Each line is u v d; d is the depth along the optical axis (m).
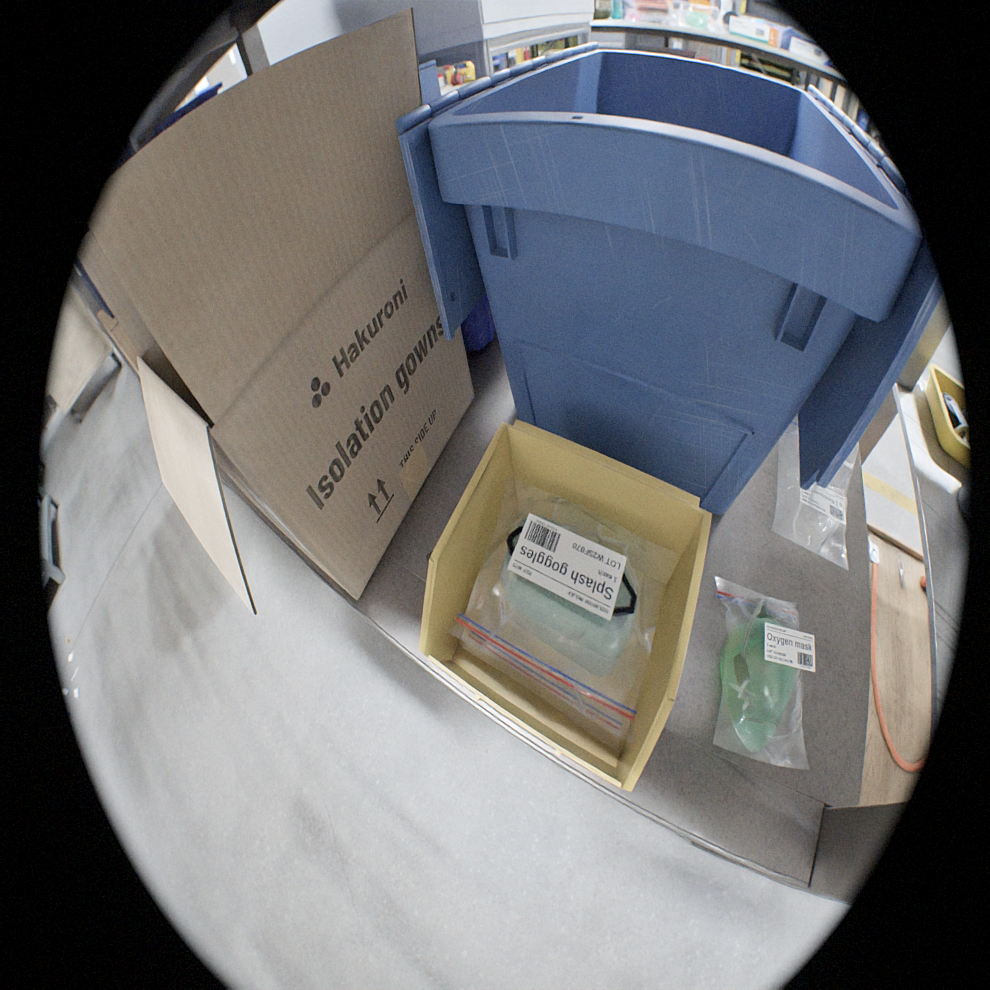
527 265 0.304
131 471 1.318
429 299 0.390
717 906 0.464
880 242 0.123
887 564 0.625
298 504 0.301
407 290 0.354
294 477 0.290
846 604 0.322
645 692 0.288
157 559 1.019
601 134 0.181
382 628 0.398
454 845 0.589
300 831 0.611
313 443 0.301
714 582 0.368
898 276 0.127
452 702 0.720
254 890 0.546
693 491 0.394
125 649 0.857
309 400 0.284
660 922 0.474
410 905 0.539
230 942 0.483
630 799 0.287
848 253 0.139
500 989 0.455
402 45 0.226
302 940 0.502
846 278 0.148
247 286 0.202
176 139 0.122
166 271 0.147
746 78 0.369
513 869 0.558
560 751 0.263
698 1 1.825
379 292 0.321
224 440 0.221
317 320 0.269
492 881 0.552
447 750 0.675
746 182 0.154
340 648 0.802
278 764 0.681
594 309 0.301
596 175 0.200
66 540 1.202
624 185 0.195
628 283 0.265
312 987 0.455
